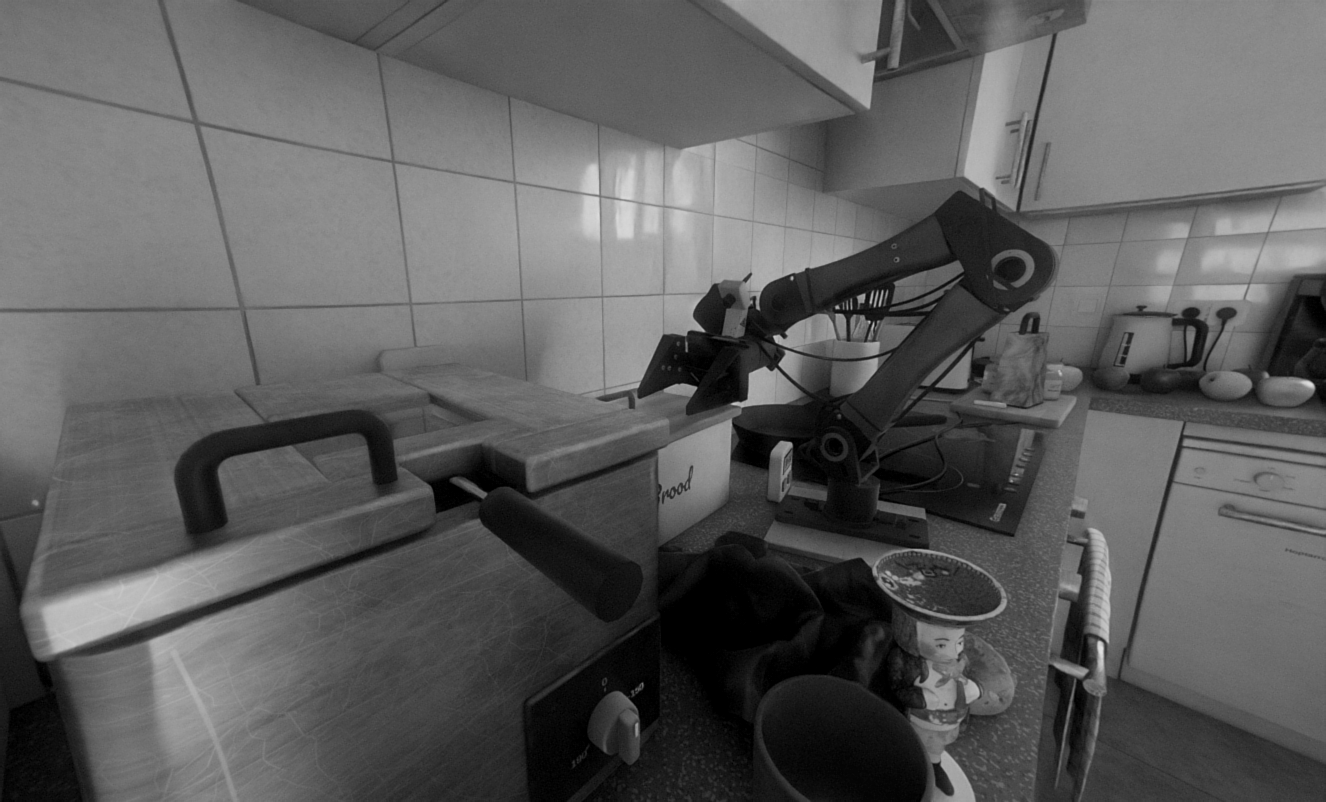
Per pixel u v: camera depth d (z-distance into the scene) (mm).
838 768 322
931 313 551
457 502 257
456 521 226
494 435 277
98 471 227
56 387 402
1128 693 1600
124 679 157
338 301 525
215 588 165
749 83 584
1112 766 1371
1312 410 1329
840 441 627
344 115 505
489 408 333
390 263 557
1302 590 1327
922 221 536
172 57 420
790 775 324
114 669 155
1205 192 1475
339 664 196
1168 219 1751
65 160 391
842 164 1284
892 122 1195
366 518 194
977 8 895
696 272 975
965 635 444
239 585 169
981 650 430
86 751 160
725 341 637
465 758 246
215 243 450
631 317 859
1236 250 1678
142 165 416
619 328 841
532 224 684
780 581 430
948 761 352
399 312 572
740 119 716
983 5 887
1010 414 1201
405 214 560
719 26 455
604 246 787
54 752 383
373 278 546
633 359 879
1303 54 1358
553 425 297
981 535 672
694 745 369
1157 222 1767
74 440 269
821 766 325
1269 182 1412
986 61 1087
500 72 559
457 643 232
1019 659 457
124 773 163
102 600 149
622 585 171
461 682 237
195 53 429
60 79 386
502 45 495
